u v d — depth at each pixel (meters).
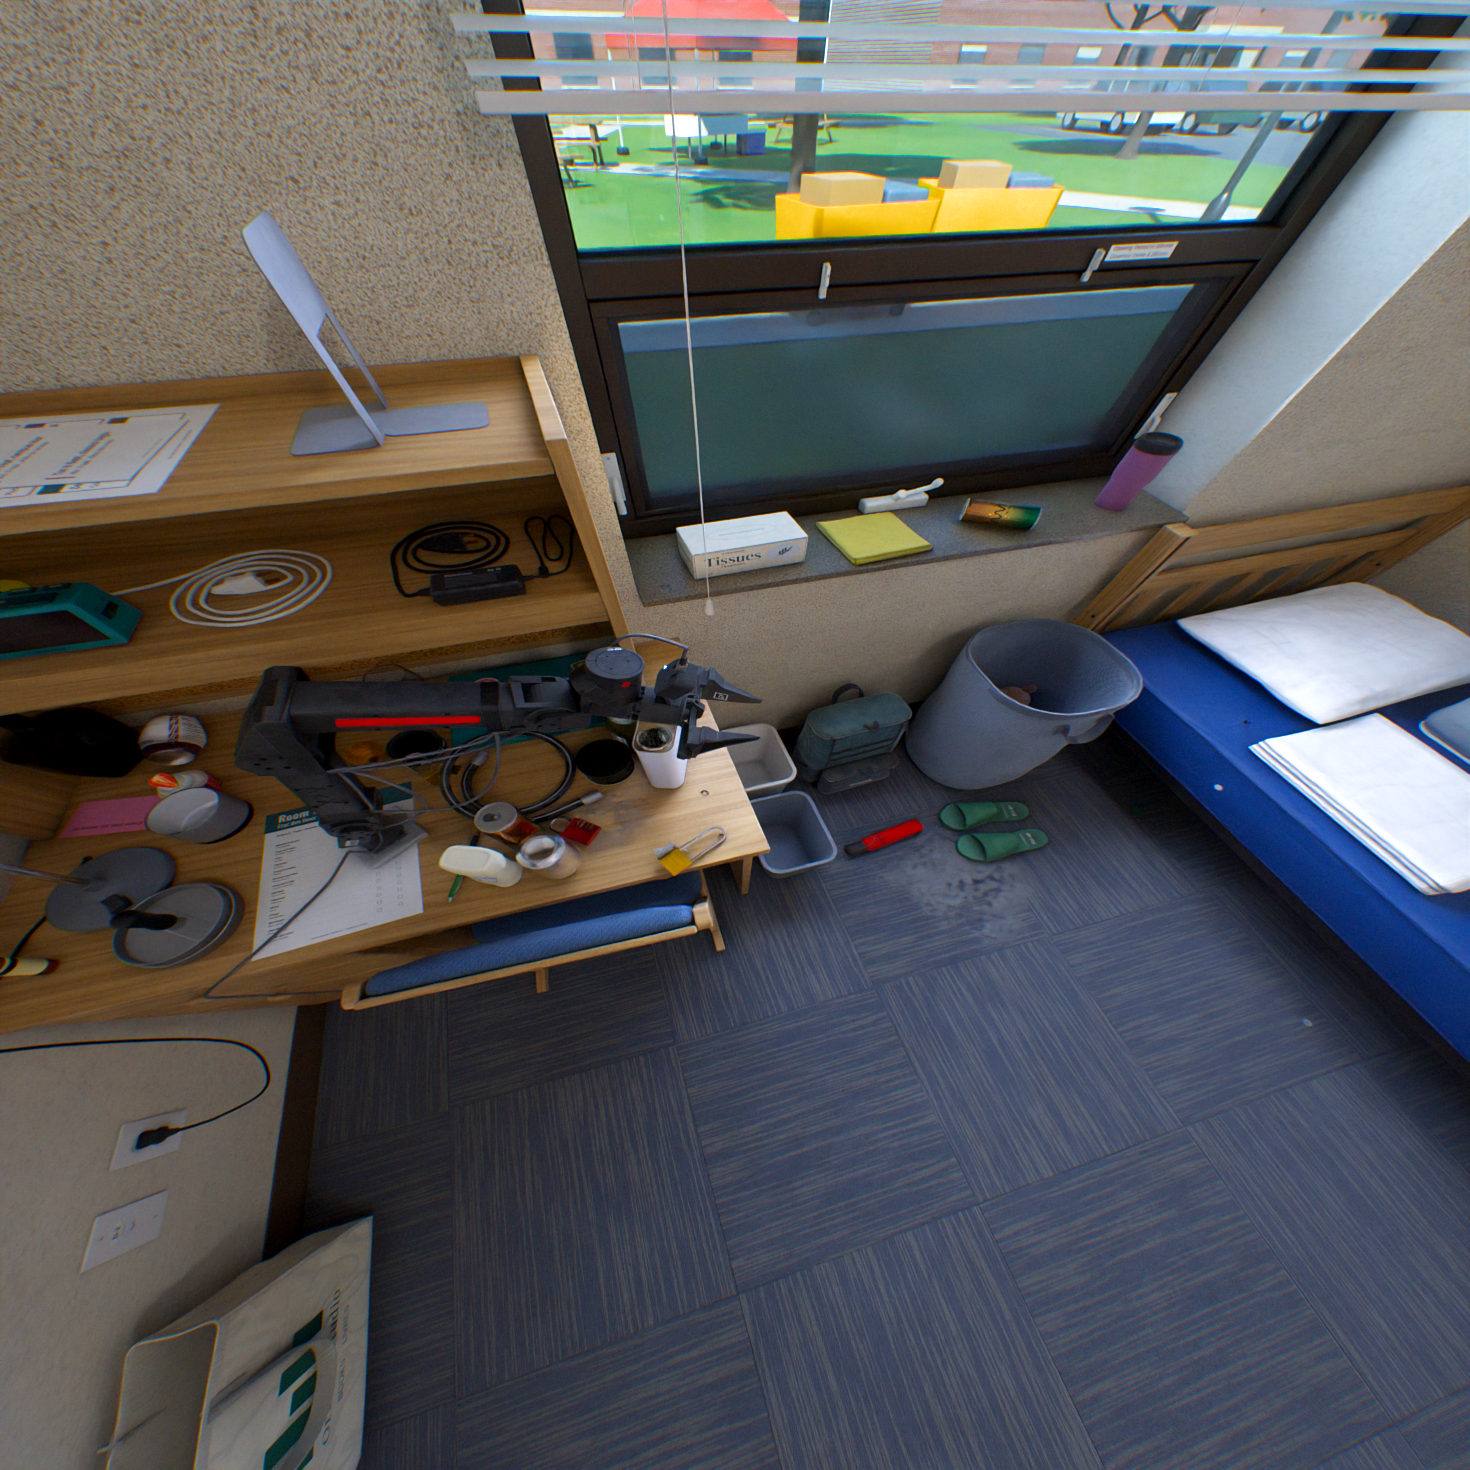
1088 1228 1.060
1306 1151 1.138
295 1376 0.803
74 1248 0.728
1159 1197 1.090
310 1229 1.051
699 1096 1.191
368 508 0.696
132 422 0.509
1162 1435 0.901
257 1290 0.803
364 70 0.397
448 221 0.480
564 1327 0.972
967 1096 1.195
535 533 0.720
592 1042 1.255
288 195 0.443
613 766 0.859
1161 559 1.191
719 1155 1.127
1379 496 1.331
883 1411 0.915
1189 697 1.305
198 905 0.743
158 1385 0.733
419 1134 1.145
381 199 0.458
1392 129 0.753
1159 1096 1.197
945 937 1.412
